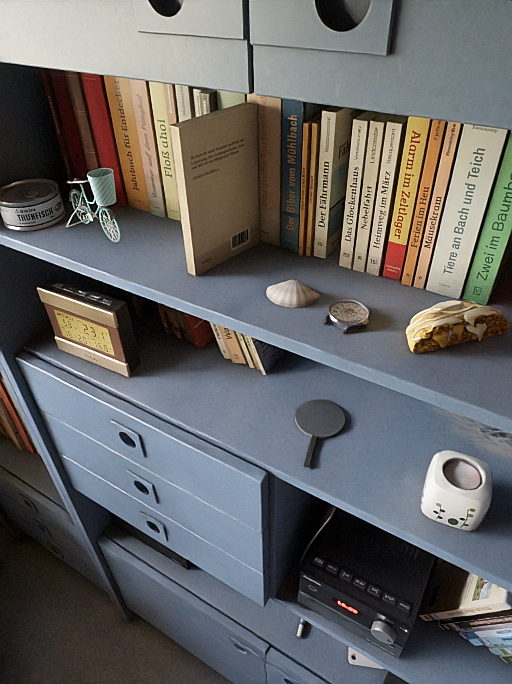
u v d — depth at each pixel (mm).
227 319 516
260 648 1018
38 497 1303
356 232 555
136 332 852
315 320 506
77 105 655
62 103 674
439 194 477
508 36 245
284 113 517
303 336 486
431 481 549
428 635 820
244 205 581
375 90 293
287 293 524
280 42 302
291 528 808
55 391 812
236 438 671
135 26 353
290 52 306
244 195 574
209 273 579
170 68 358
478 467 555
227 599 1093
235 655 1135
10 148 702
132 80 591
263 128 543
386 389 735
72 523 1244
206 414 705
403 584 768
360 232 546
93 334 747
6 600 1562
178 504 806
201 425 690
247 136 537
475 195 460
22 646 1459
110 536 1213
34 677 1396
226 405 717
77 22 378
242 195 571
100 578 1422
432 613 811
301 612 853
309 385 745
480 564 531
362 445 657
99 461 887
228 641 1100
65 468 1014
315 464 636
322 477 620
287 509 746
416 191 491
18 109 693
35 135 728
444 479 543
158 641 1463
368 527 843
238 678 1240
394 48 275
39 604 1551
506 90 259
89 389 760
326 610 824
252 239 619
